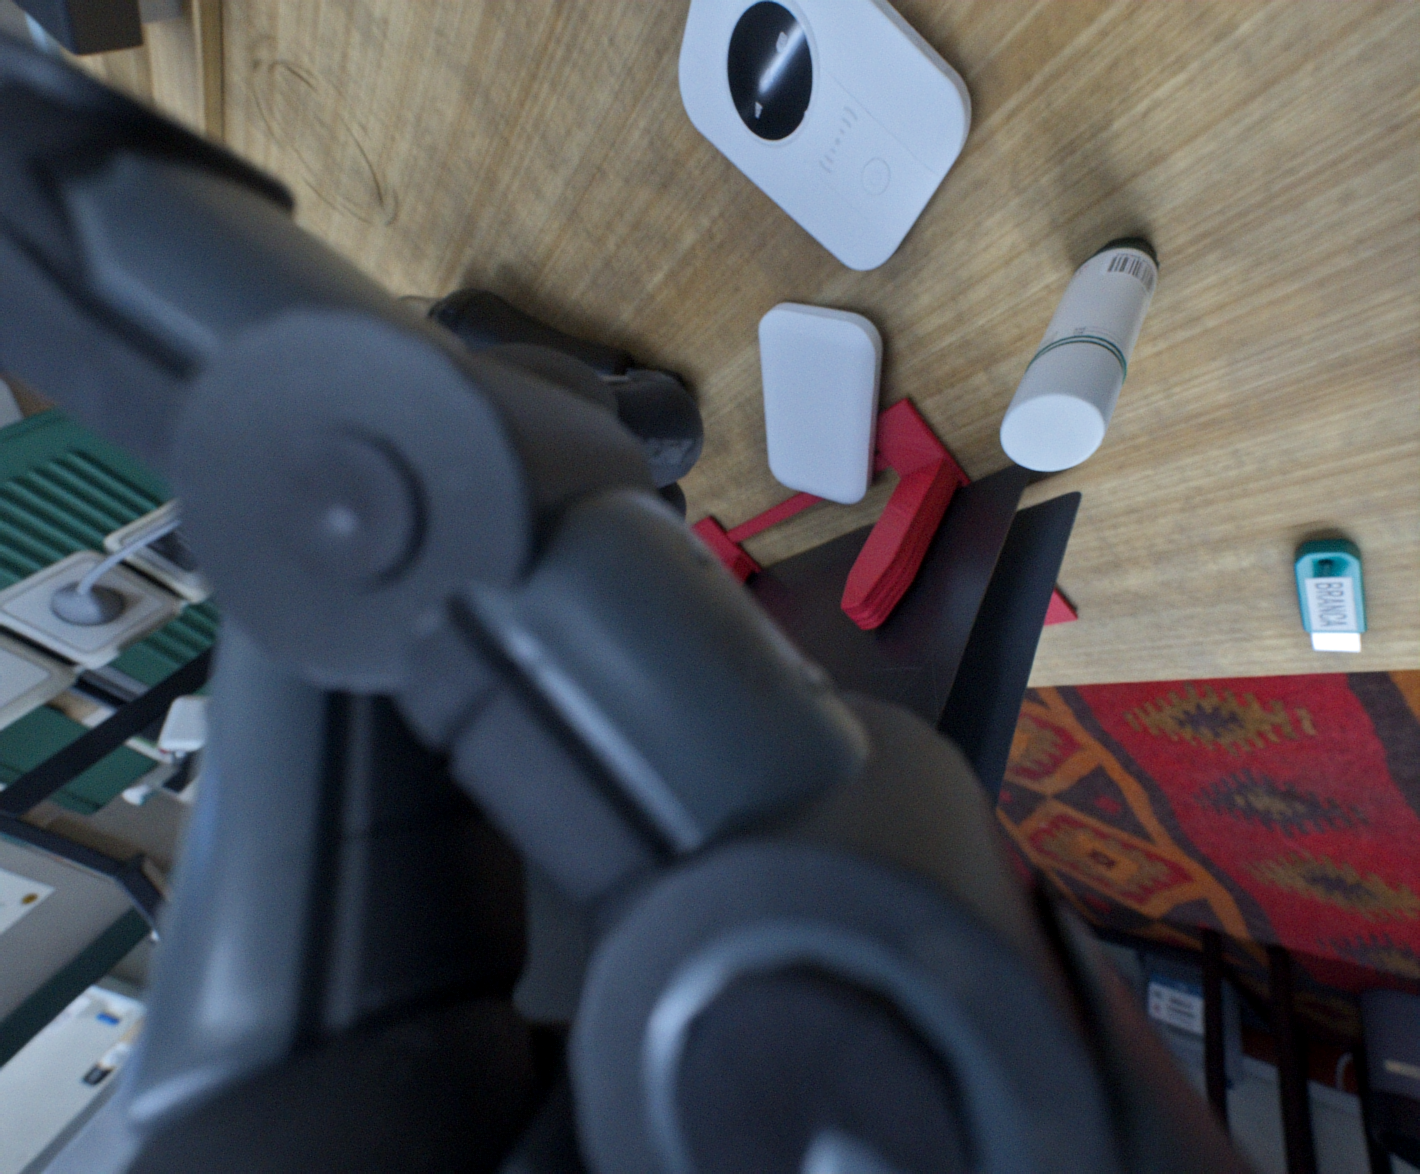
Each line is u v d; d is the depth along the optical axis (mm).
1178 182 214
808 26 217
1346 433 244
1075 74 208
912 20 216
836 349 283
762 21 221
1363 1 182
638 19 251
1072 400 173
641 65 260
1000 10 206
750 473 385
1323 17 186
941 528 299
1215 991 1885
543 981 265
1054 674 393
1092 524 308
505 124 304
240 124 384
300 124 363
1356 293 217
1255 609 306
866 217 244
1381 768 1301
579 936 269
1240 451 260
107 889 843
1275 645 315
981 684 241
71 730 879
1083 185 223
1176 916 2019
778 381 311
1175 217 220
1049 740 1684
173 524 612
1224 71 197
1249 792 1496
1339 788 1379
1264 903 1771
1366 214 205
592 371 80
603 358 339
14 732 856
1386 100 191
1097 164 219
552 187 314
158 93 380
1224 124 203
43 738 867
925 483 300
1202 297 231
